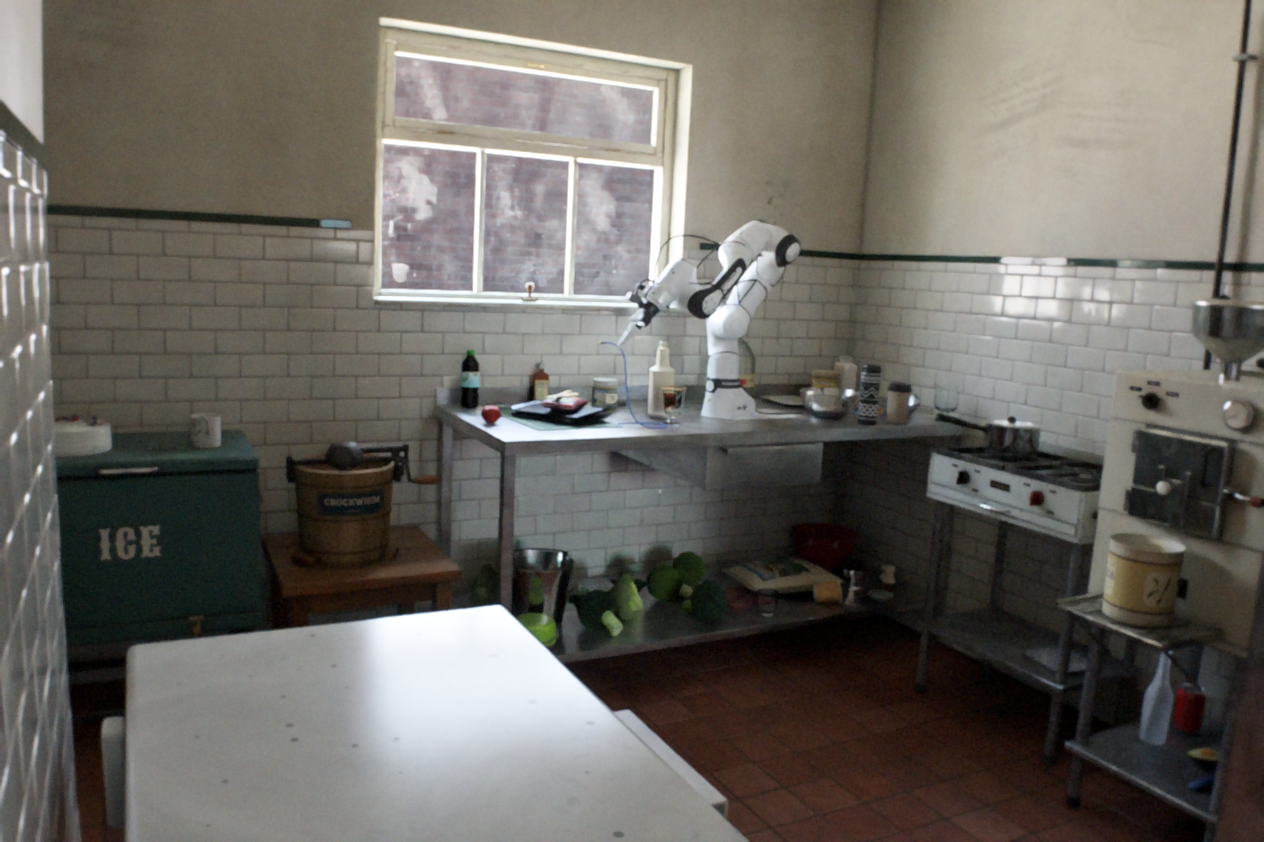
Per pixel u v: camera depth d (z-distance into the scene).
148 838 0.888
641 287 3.202
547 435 2.946
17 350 0.906
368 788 1.003
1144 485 2.366
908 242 3.964
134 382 3.021
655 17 3.618
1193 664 2.802
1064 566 3.320
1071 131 3.240
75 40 2.794
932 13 3.791
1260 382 2.318
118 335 2.979
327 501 2.933
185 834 0.899
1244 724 1.949
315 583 2.829
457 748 1.099
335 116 3.167
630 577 3.441
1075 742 2.623
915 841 2.459
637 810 0.989
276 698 1.196
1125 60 3.043
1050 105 3.312
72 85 2.811
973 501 3.087
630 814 0.981
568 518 3.793
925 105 3.848
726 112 3.819
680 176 3.820
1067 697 3.317
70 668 2.938
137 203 2.945
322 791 0.991
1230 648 2.203
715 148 3.823
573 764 1.077
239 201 3.077
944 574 3.778
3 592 0.768
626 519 3.911
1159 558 2.204
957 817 2.577
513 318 3.558
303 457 3.100
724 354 3.445
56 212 2.842
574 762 1.081
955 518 3.773
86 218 2.885
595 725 1.173
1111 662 3.023
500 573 2.931
